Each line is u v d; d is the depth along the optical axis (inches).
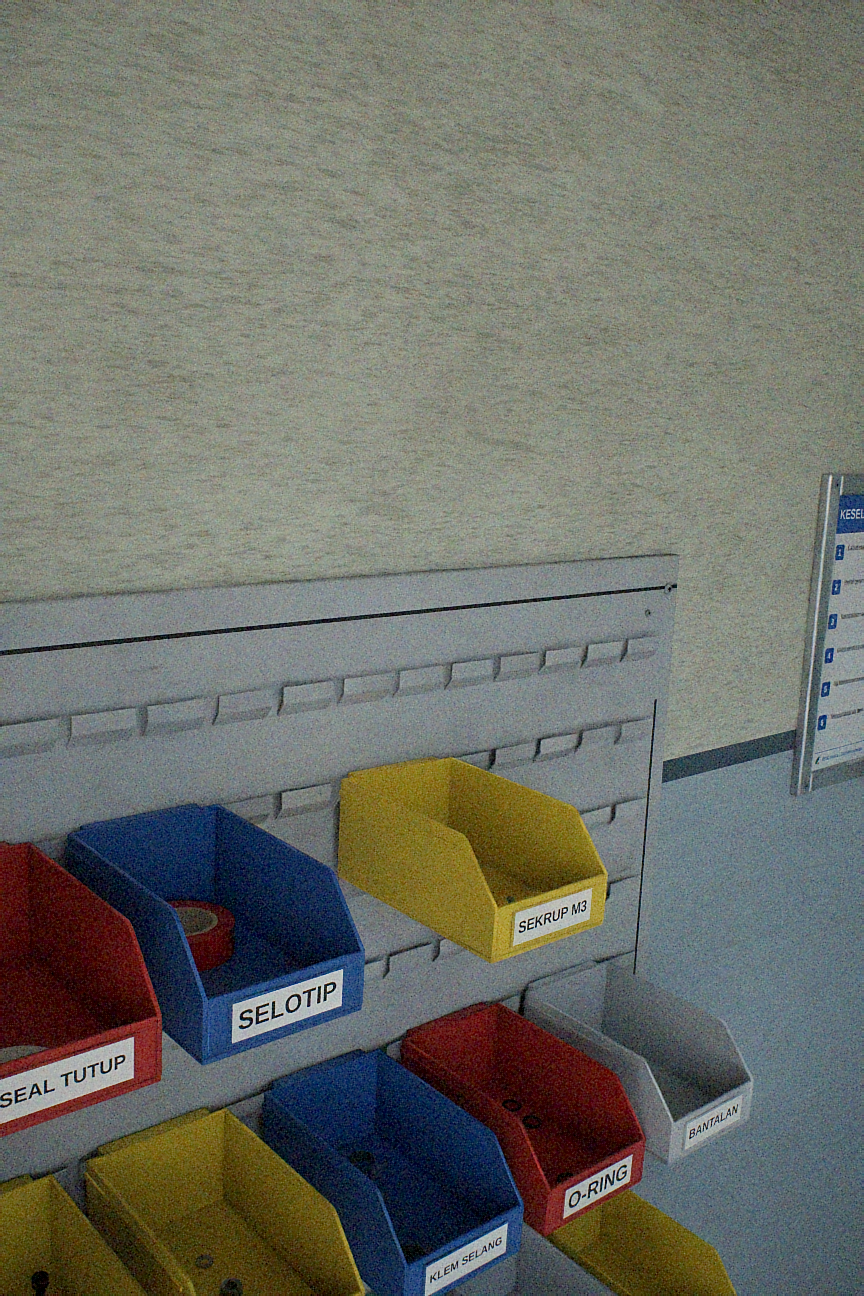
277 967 28.94
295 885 28.95
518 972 41.24
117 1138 31.97
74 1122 31.05
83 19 26.87
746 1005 51.97
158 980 26.02
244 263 30.48
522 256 36.42
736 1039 51.93
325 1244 30.07
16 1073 22.09
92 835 29.38
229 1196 33.70
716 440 43.95
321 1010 26.60
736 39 40.93
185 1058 32.94
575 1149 37.15
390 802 32.56
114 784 30.13
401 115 32.75
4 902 28.24
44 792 28.96
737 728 47.95
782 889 52.22
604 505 40.68
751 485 45.79
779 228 44.21
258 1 29.49
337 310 32.51
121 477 29.35
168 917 25.38
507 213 35.75
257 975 28.50
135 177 28.27
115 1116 31.82
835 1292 62.57
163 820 30.60
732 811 48.72
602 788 42.43
